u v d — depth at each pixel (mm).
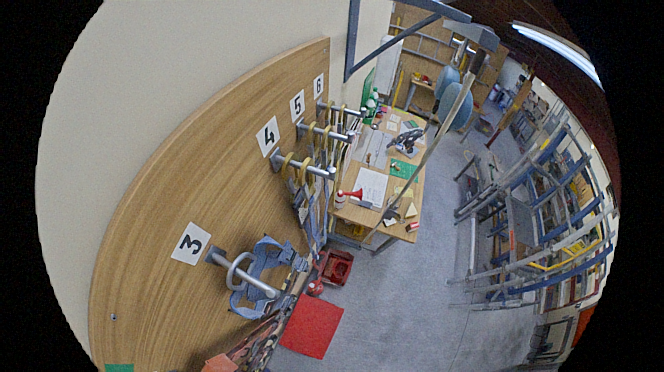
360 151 1407
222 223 224
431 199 2229
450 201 2218
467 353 1073
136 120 81
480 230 1970
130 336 56
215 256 211
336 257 1828
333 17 297
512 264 796
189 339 166
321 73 346
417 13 1650
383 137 1510
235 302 229
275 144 296
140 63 59
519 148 3200
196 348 181
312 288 1305
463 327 1296
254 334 392
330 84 471
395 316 1480
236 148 206
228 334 304
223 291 261
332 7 268
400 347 1279
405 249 1875
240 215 264
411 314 1478
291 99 284
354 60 591
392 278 1705
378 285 1669
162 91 95
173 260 144
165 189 122
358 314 1508
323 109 448
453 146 2849
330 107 388
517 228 1007
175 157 124
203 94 142
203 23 90
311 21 240
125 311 64
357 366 1186
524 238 948
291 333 1160
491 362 848
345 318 1486
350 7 331
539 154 732
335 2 265
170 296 137
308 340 1134
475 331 1226
